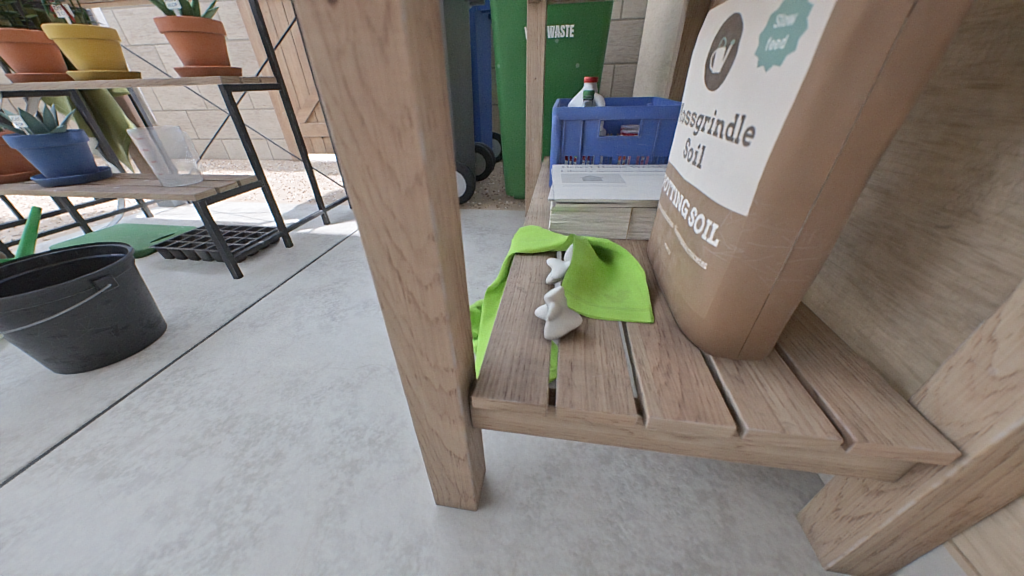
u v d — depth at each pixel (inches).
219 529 17.17
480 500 18.05
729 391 12.46
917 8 7.69
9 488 19.22
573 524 16.98
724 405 11.90
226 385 25.49
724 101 12.20
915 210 14.71
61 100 50.31
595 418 12.05
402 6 6.39
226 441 21.44
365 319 32.21
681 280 15.18
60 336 24.89
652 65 62.86
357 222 9.12
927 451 10.38
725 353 13.80
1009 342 9.50
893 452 10.63
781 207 10.49
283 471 19.68
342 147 8.04
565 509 17.58
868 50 8.23
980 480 10.57
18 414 23.64
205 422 22.70
